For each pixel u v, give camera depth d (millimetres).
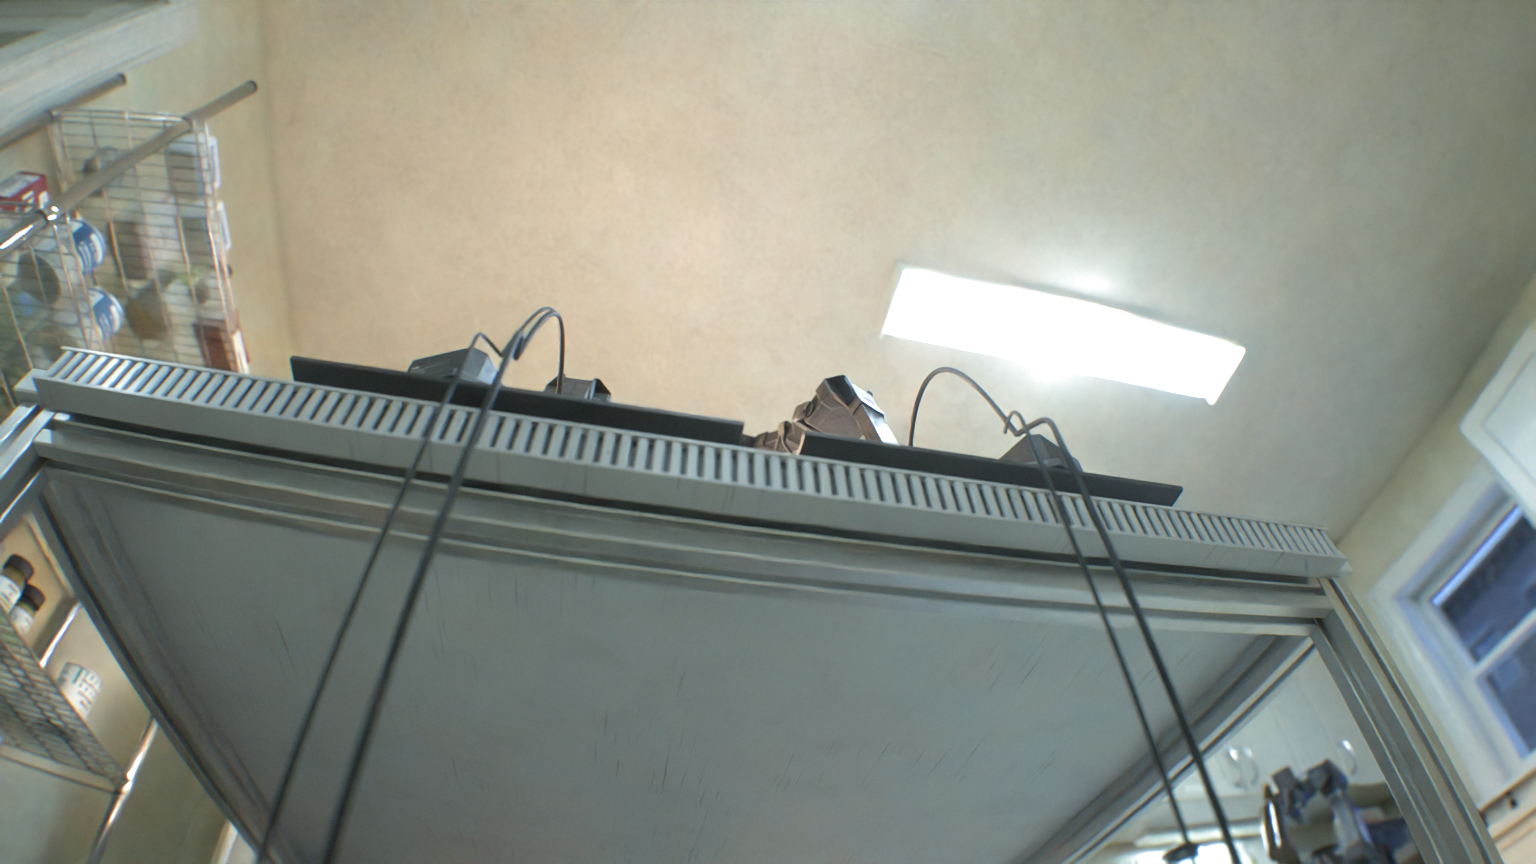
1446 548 2563
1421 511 2679
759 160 1977
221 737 809
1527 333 2012
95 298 953
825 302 2256
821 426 1149
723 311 2260
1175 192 2060
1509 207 2063
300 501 512
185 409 489
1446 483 2573
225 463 505
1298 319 2346
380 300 2165
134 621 624
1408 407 2619
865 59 1819
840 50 1803
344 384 588
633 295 2211
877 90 1870
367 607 658
